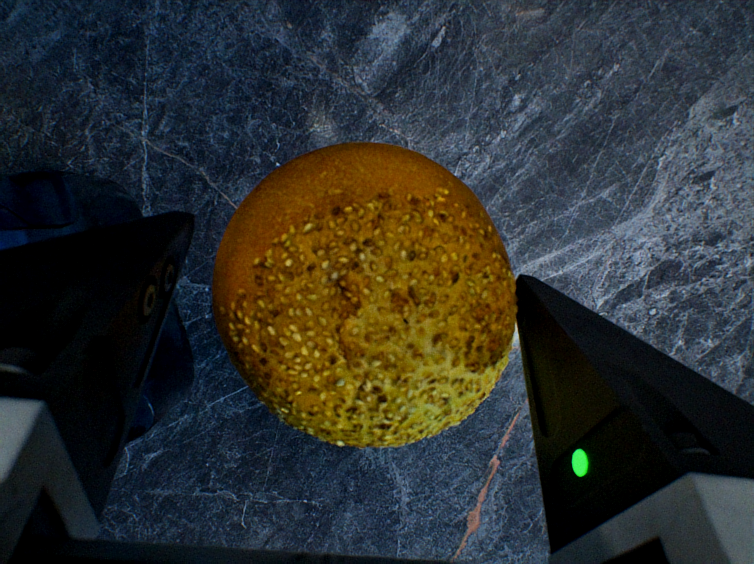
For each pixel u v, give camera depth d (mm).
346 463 262
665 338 247
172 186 244
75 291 74
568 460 95
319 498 265
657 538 72
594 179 237
